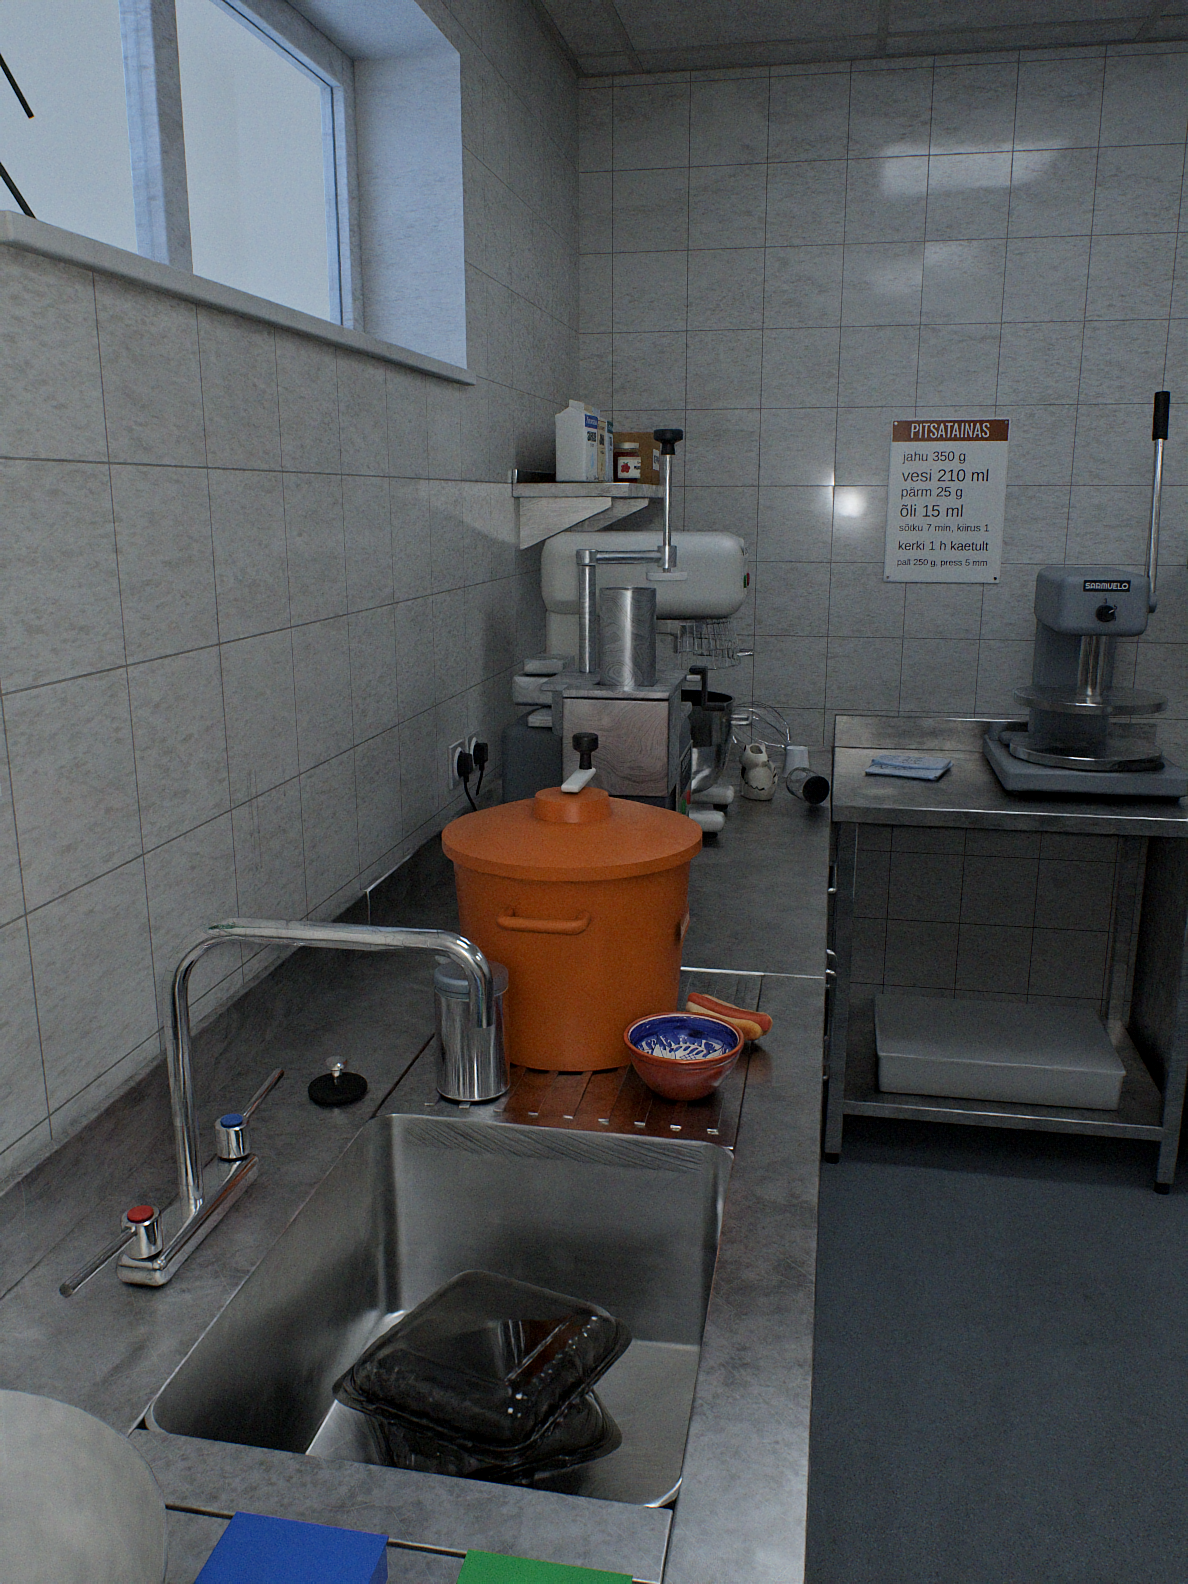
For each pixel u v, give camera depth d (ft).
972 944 11.581
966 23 9.335
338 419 5.828
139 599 4.227
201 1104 4.597
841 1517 6.444
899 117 10.123
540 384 9.671
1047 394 10.387
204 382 4.591
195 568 4.588
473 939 4.945
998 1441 6.962
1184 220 9.902
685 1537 2.680
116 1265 3.535
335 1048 5.094
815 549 11.036
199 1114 4.545
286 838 5.468
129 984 4.269
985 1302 8.179
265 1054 5.039
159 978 4.462
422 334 7.770
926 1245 8.811
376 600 6.416
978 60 9.921
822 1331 7.900
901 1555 6.207
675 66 10.277
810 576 11.098
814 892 7.109
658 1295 4.518
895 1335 7.859
